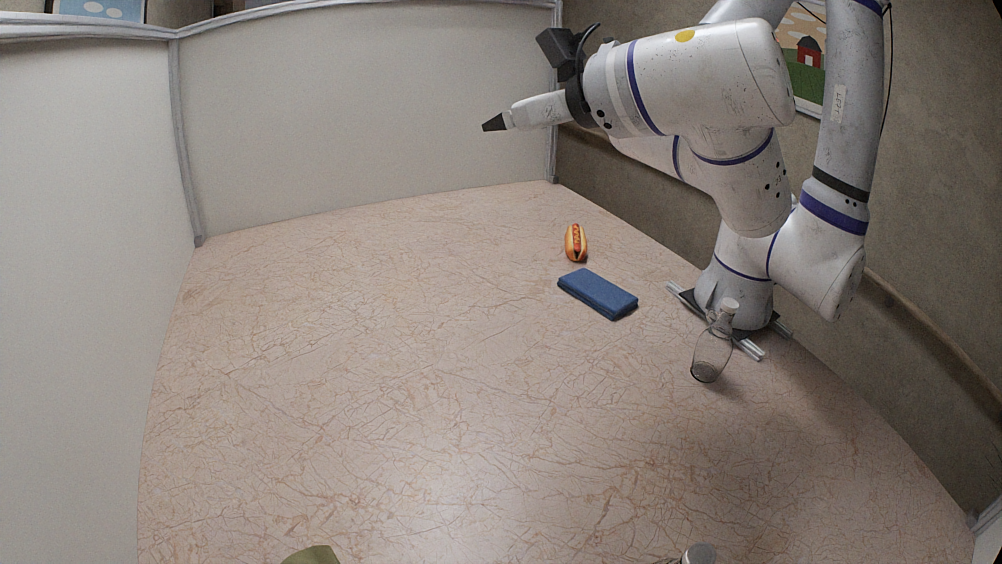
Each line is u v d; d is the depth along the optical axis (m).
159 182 0.834
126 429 0.465
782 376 0.673
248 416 0.603
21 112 0.205
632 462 0.550
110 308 0.510
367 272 1.001
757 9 0.406
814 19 1.000
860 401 0.573
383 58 1.164
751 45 0.235
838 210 0.491
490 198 1.424
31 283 0.267
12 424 0.169
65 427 0.286
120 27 0.443
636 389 0.677
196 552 0.374
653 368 0.720
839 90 0.425
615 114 0.361
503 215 1.299
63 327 0.341
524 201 1.405
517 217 1.287
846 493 0.409
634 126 0.361
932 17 0.402
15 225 0.229
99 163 0.487
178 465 0.491
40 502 0.169
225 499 0.462
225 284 0.948
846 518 0.368
